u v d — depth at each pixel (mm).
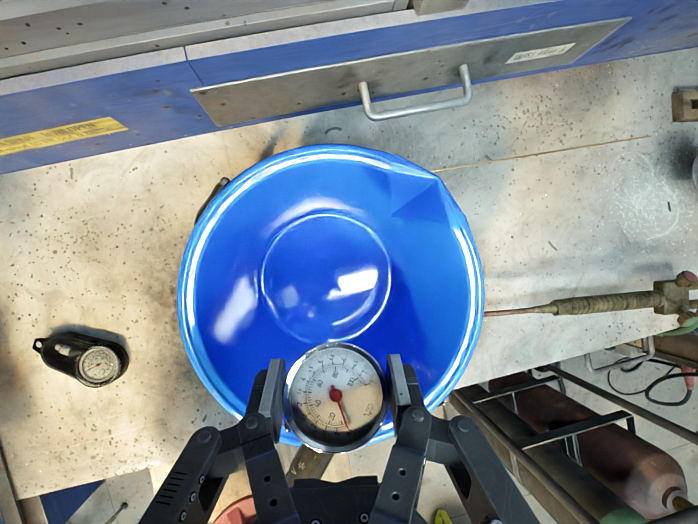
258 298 539
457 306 351
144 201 547
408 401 162
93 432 554
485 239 603
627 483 827
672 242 639
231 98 338
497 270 608
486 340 611
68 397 548
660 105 625
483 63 380
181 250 555
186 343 302
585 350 631
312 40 279
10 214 528
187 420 567
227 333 370
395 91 406
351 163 315
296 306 569
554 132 607
